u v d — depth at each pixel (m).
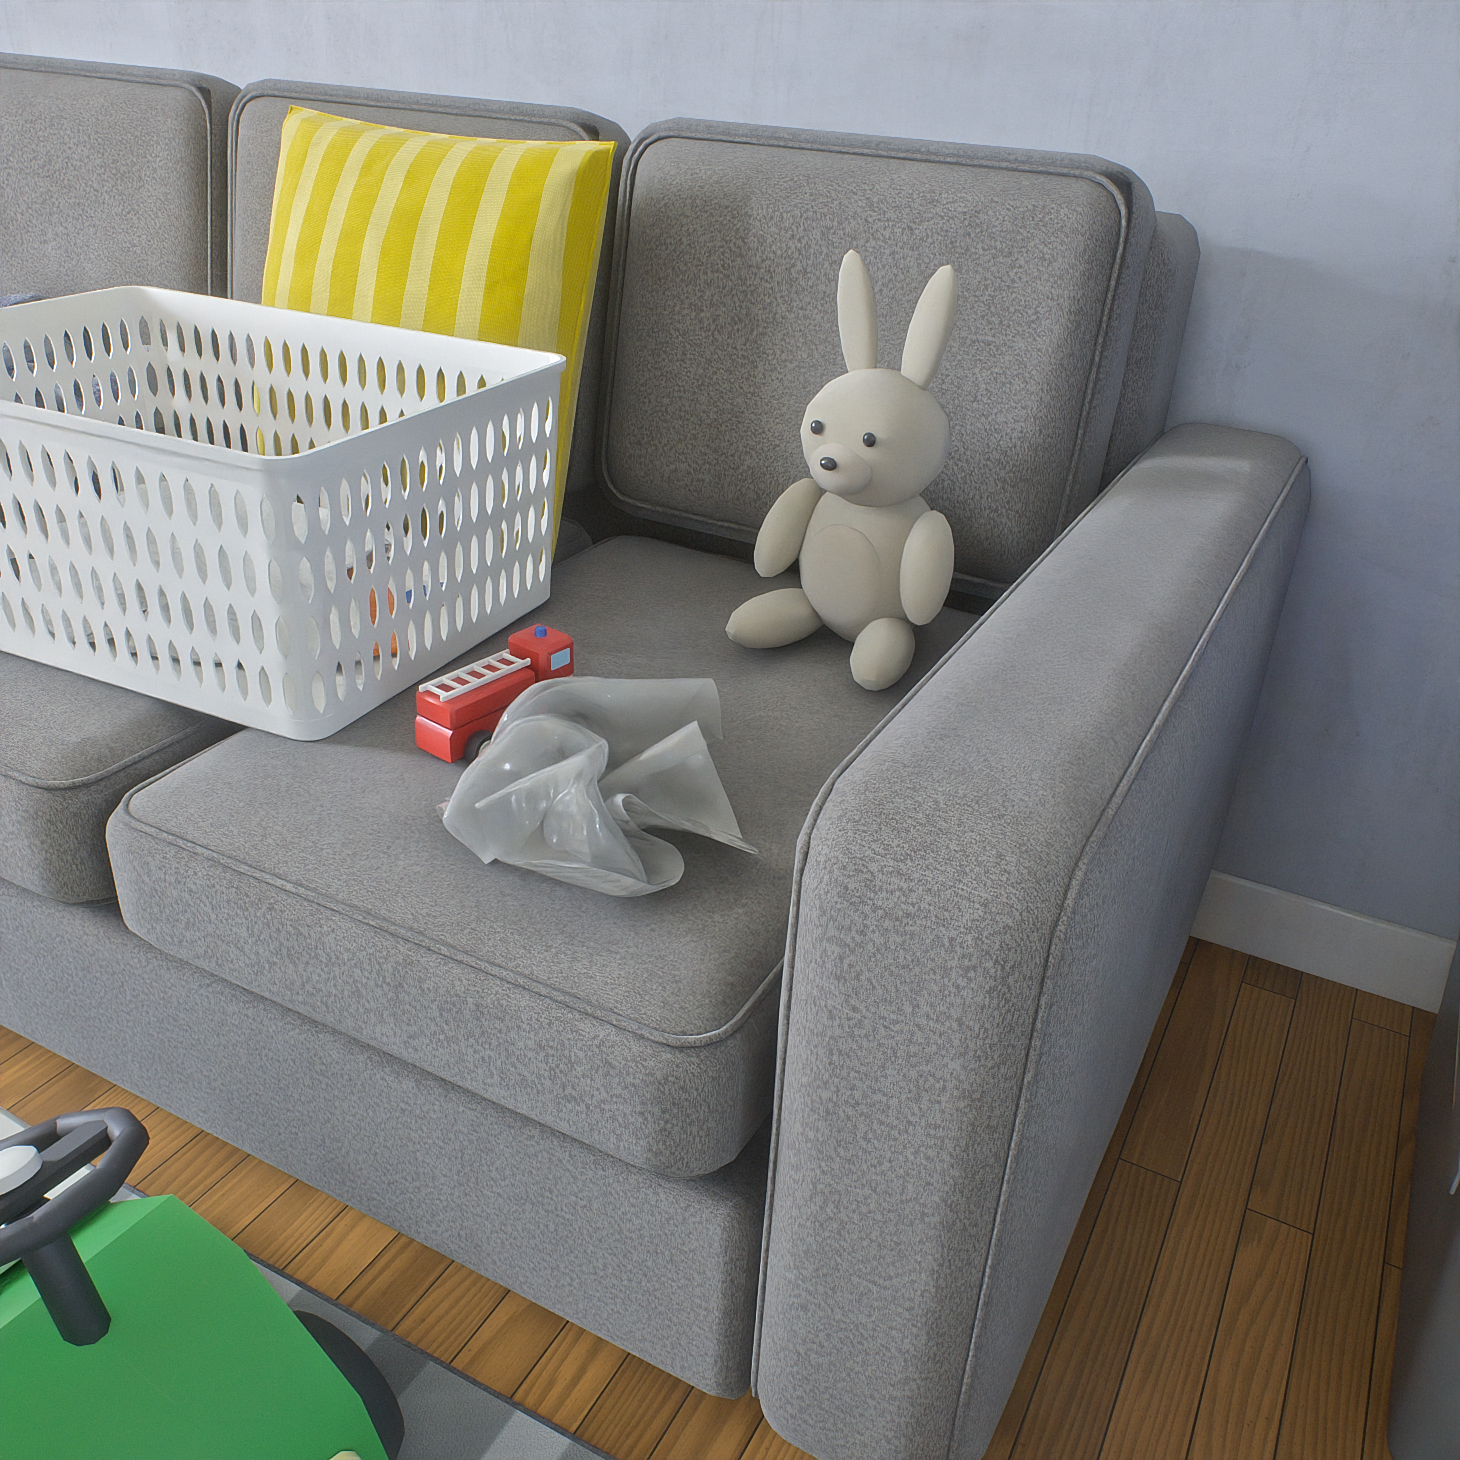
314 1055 0.943
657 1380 1.015
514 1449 0.956
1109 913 0.635
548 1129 0.856
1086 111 1.258
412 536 0.992
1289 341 1.255
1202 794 0.965
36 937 1.065
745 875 0.847
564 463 1.257
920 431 1.027
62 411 1.424
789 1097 0.715
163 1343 0.758
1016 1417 1.003
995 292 1.120
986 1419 0.790
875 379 1.039
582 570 1.296
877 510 1.083
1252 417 1.298
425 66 1.573
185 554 0.921
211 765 0.942
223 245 1.533
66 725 0.986
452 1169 0.919
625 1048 0.741
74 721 0.991
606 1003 0.757
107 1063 1.095
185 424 1.337
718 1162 0.771
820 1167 0.715
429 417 0.963
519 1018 0.770
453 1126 0.897
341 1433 0.790
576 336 1.212
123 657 1.004
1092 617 0.826
